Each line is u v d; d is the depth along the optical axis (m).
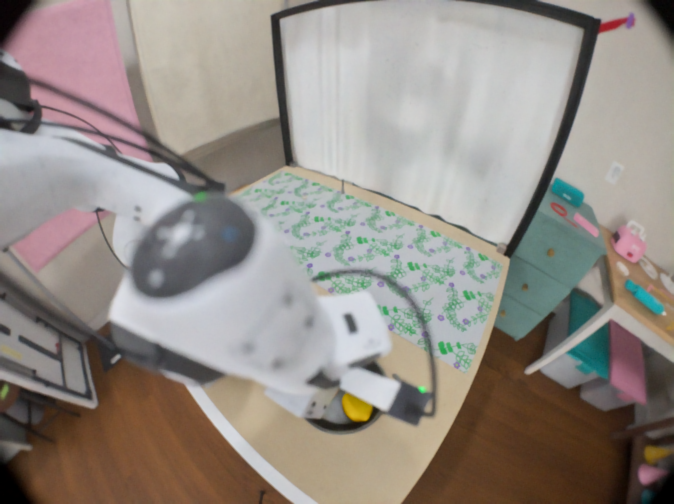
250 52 1.008
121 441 0.683
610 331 0.791
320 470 0.324
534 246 0.821
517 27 0.313
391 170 0.873
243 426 0.378
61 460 0.442
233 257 0.088
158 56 0.658
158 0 0.470
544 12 0.225
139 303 0.075
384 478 0.309
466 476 0.681
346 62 0.678
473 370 0.453
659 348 0.356
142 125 0.986
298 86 0.864
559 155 0.417
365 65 0.647
